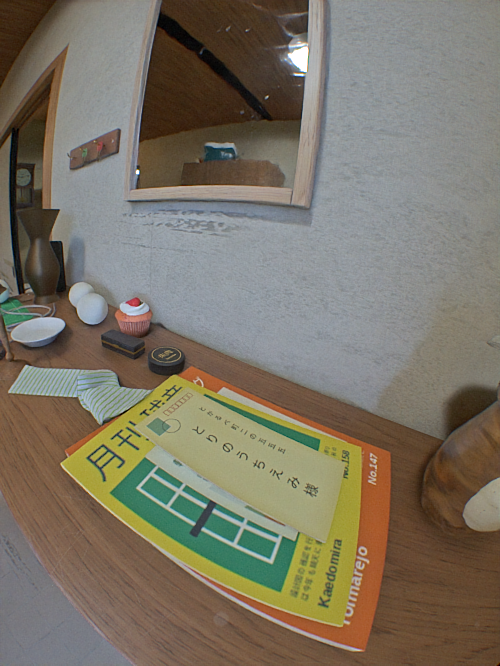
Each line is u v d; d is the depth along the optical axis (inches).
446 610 2.46
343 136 9.13
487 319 7.64
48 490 6.49
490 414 4.92
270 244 13.44
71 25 15.35
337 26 6.17
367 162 9.02
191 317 18.70
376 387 12.22
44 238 20.21
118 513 5.80
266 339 15.57
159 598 4.18
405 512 6.46
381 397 12.17
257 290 14.86
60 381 12.00
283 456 8.43
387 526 5.64
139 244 19.57
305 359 14.40
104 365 14.23
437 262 8.64
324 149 9.92
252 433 9.46
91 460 7.33
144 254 19.57
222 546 5.30
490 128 4.57
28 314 19.25
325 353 13.54
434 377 10.04
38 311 20.55
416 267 9.35
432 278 9.01
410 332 10.37
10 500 5.60
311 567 4.64
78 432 9.27
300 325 13.95
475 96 4.27
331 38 6.76
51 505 6.02
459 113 5.26
